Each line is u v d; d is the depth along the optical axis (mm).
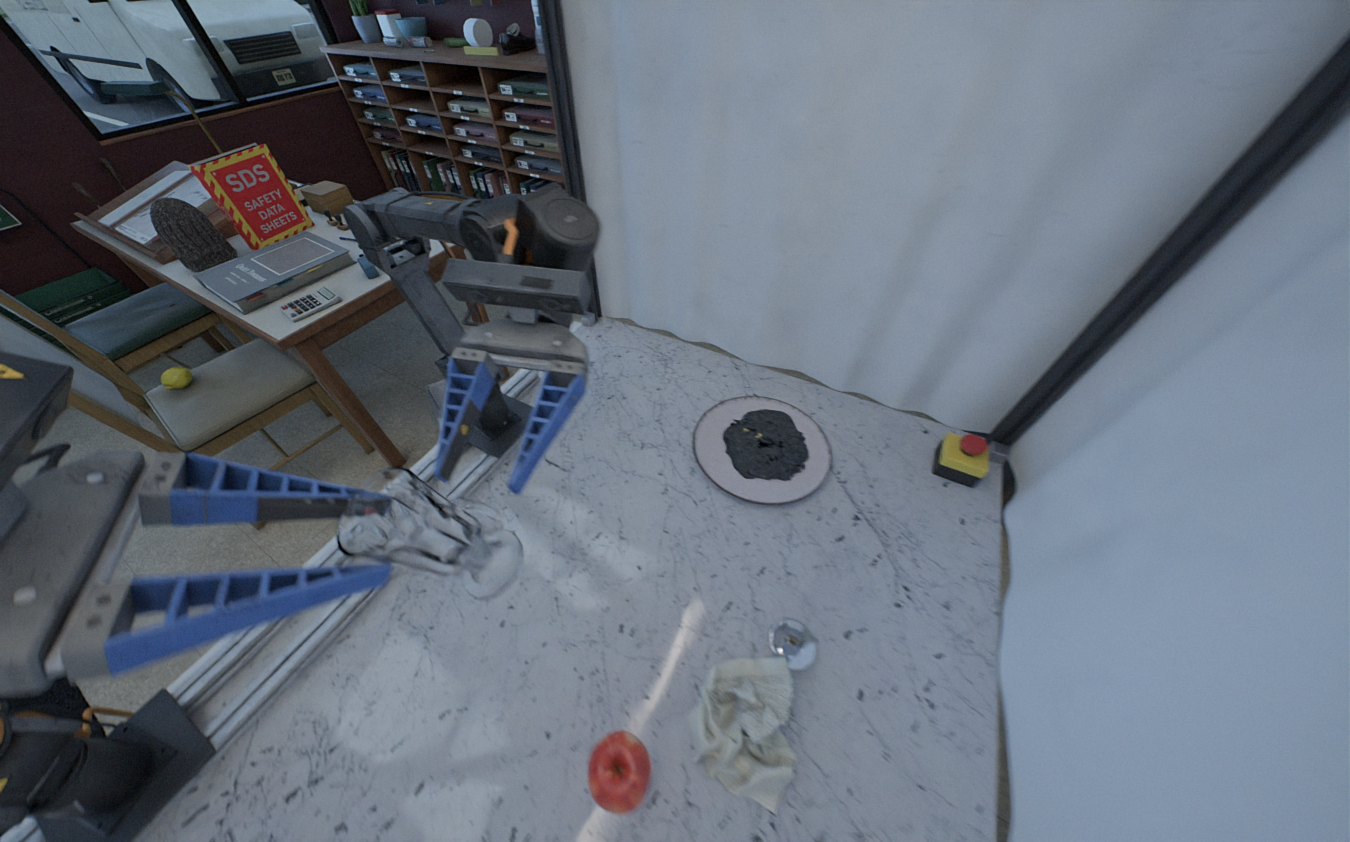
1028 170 573
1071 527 581
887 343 842
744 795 506
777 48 624
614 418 924
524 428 865
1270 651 310
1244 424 403
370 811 511
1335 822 257
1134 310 587
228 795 525
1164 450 476
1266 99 452
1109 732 410
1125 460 525
